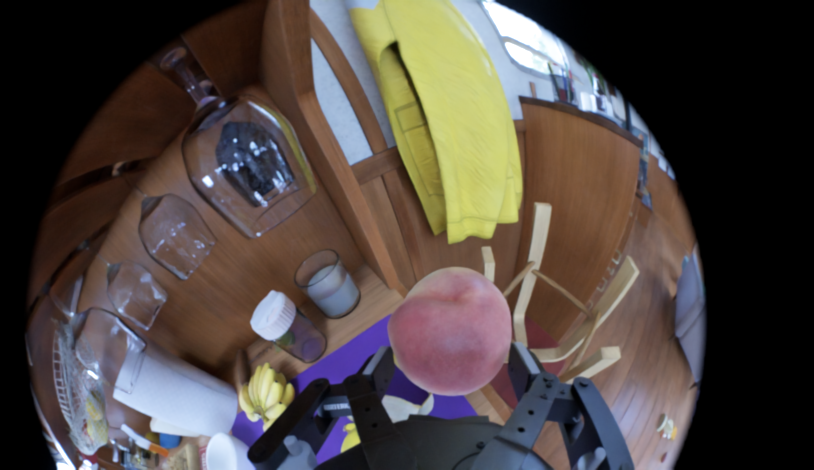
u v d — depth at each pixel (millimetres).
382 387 118
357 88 181
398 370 263
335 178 196
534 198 452
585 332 333
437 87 156
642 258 603
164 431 262
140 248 176
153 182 134
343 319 348
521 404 54
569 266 463
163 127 70
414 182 315
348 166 184
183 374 249
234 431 302
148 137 62
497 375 553
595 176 195
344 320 346
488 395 205
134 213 140
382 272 311
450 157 239
